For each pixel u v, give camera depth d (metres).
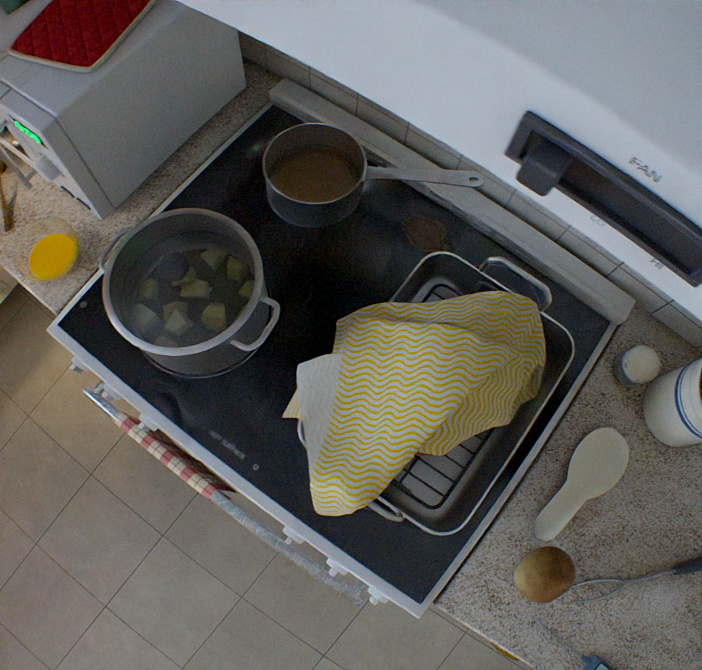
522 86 0.155
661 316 0.937
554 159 0.161
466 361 0.742
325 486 0.738
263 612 1.611
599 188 0.169
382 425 0.764
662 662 0.780
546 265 0.935
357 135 0.990
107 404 1.018
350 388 0.804
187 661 1.554
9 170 0.982
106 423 1.751
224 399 0.871
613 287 0.928
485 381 0.757
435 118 0.193
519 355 0.769
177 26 0.760
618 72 0.140
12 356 1.797
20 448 1.711
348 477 0.730
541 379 0.891
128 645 1.556
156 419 0.861
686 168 0.140
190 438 0.855
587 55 0.141
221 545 1.663
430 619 1.625
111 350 0.884
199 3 0.213
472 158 0.199
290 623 1.605
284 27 0.197
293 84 1.019
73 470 1.703
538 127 0.160
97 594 1.596
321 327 0.910
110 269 0.775
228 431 0.857
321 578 0.948
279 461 0.848
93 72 0.707
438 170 0.887
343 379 0.808
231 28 0.868
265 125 1.017
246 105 1.037
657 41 0.135
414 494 0.840
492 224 0.950
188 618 1.593
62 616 1.567
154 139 0.910
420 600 0.797
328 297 0.925
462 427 0.757
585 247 0.929
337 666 1.572
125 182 0.921
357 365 0.807
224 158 0.993
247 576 1.641
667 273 0.180
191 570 1.637
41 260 0.910
